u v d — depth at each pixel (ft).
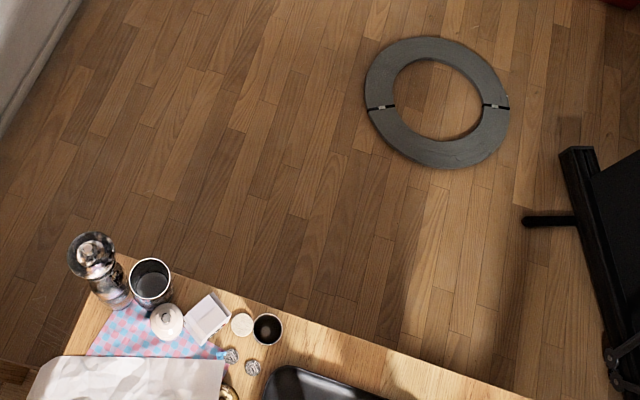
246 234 6.064
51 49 6.719
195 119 6.575
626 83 7.373
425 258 6.139
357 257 6.073
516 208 6.486
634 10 7.914
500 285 6.092
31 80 6.481
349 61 7.112
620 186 5.883
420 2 7.615
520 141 6.860
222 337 3.326
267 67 6.962
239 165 6.387
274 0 7.399
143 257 5.861
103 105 6.540
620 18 7.828
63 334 5.483
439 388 3.321
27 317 5.516
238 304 3.413
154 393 3.163
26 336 5.444
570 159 6.453
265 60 7.001
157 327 3.053
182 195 6.178
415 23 7.459
